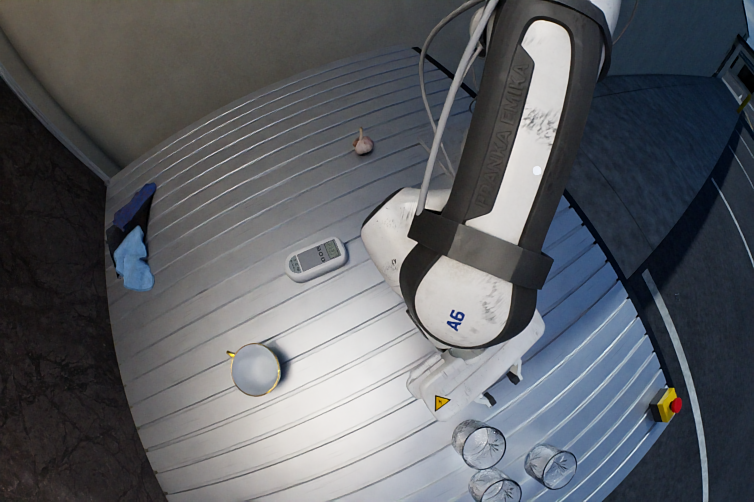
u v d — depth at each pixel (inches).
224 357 22.04
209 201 27.47
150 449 19.19
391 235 10.94
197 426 19.91
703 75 128.96
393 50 35.94
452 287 6.58
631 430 18.01
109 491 11.70
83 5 13.80
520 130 4.78
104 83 27.63
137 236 25.38
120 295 24.14
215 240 25.80
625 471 16.38
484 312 6.44
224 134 30.86
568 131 4.34
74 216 21.57
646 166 70.47
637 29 60.22
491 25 4.60
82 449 11.80
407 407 20.50
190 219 26.80
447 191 10.29
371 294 23.61
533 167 4.97
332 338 22.50
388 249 11.18
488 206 5.64
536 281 5.96
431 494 17.92
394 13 43.79
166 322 23.12
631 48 72.66
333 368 21.68
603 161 70.26
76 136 29.11
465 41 56.26
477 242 5.92
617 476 16.36
